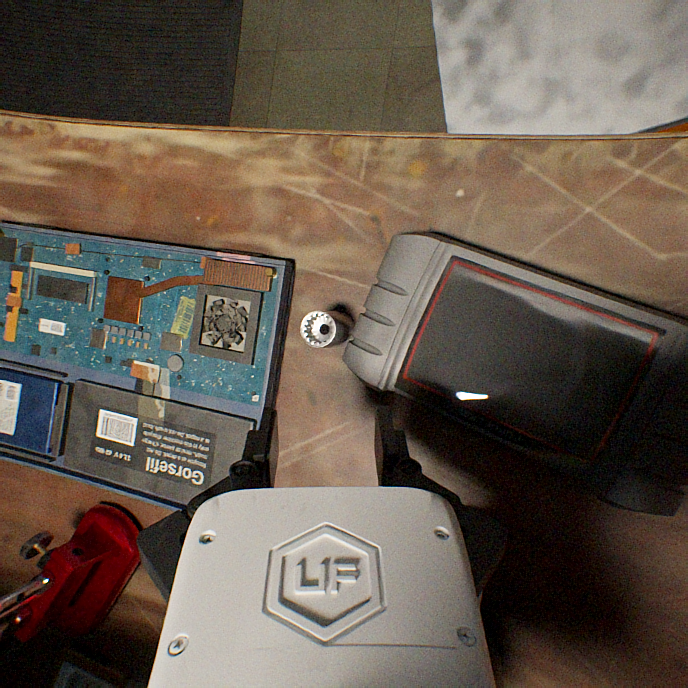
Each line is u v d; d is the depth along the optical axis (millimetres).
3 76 1536
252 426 408
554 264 352
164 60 1364
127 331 456
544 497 353
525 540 357
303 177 415
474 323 334
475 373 333
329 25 1213
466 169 372
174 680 135
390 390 390
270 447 232
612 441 307
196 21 1331
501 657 362
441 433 377
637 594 336
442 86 546
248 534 172
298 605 151
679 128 501
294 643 140
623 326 305
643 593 335
